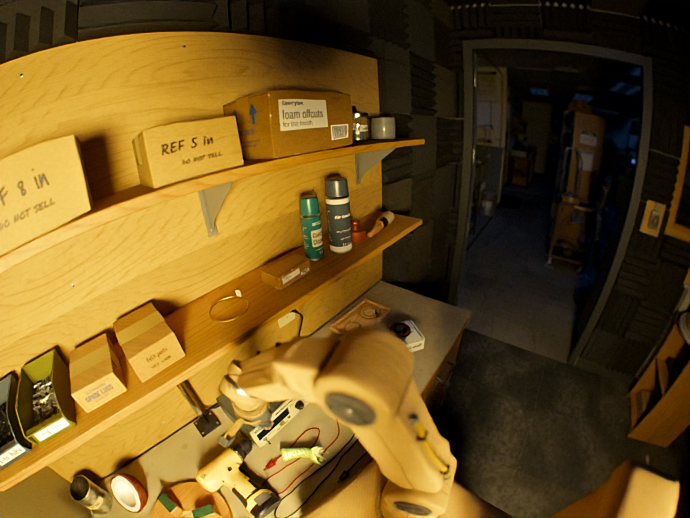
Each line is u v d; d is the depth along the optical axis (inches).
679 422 25.50
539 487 35.76
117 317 18.37
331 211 28.97
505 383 62.22
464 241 74.76
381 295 47.72
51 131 10.93
